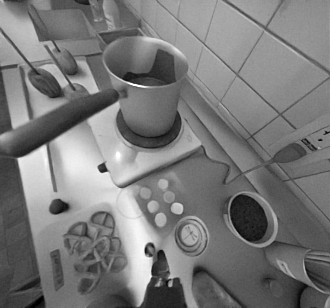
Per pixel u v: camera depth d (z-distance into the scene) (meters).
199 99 0.396
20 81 0.382
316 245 0.278
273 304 0.258
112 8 0.464
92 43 0.540
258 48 0.236
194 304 0.242
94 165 0.327
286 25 0.195
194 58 0.375
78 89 0.333
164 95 0.184
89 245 0.247
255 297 0.259
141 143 0.276
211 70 0.343
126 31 0.465
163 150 0.292
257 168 0.300
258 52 0.238
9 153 0.099
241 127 0.340
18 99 0.378
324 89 0.190
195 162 0.369
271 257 0.275
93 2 0.555
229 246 0.291
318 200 0.259
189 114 0.444
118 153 0.276
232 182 0.358
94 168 0.323
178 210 0.276
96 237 0.253
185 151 0.304
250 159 0.329
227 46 0.281
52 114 0.115
